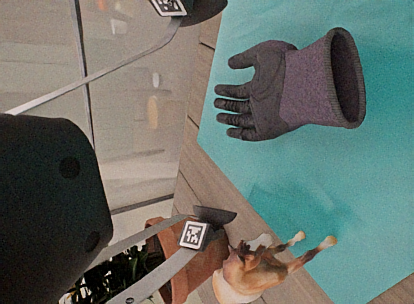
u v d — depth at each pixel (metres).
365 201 0.233
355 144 0.233
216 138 0.462
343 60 0.188
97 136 0.623
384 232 0.223
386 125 0.207
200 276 0.426
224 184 0.465
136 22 0.511
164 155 0.803
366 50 0.212
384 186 0.216
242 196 0.417
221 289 0.278
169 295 0.468
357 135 0.230
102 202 0.071
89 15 0.462
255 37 0.329
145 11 0.509
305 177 0.291
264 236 0.212
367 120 0.220
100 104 0.576
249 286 0.229
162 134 0.736
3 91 0.443
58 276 0.057
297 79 0.204
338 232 0.263
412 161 0.196
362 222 0.239
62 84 0.501
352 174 0.240
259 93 0.271
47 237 0.052
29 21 0.416
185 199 0.661
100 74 0.079
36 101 0.064
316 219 0.286
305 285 0.320
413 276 0.210
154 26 0.535
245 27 0.343
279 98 0.234
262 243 0.207
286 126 0.244
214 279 0.293
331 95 0.169
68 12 0.443
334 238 0.263
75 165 0.062
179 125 0.750
